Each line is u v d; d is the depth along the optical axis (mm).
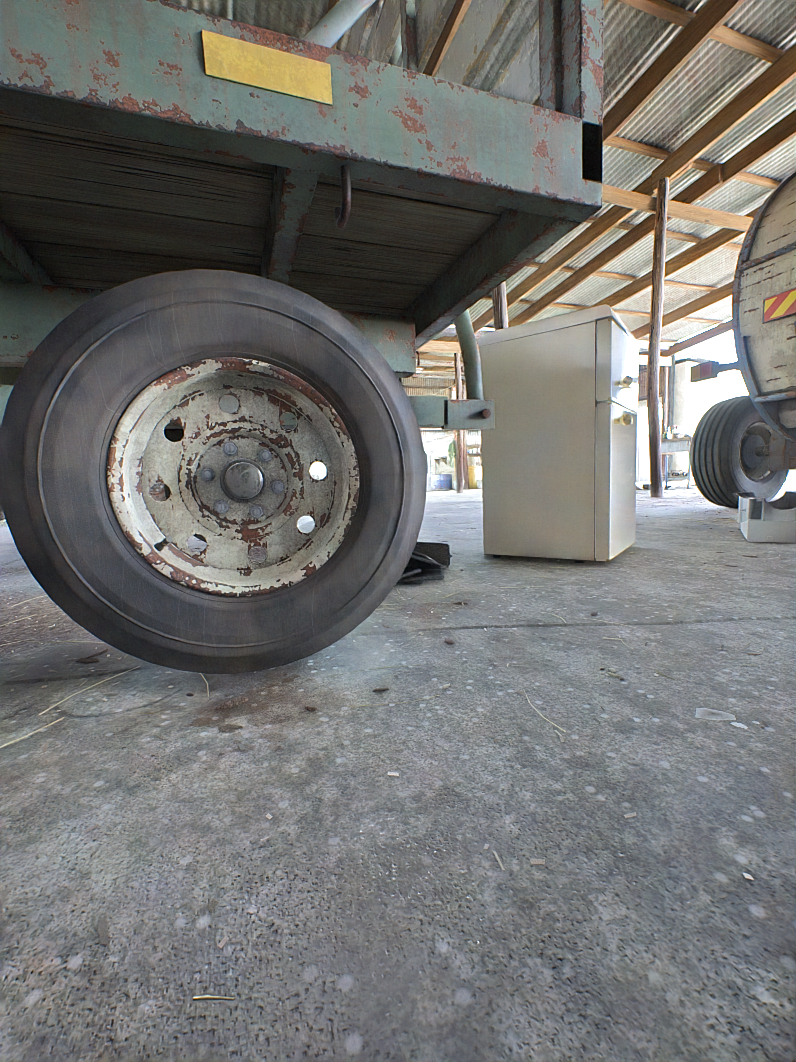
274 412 807
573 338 1564
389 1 1511
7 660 926
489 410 1440
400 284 1317
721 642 859
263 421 802
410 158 678
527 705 655
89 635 1061
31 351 1044
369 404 794
